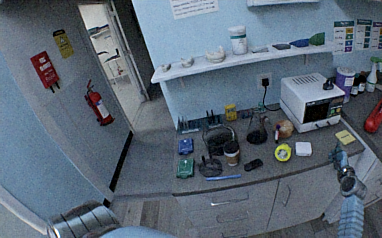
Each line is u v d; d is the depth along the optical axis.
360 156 0.662
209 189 0.667
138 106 3.435
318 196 0.803
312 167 0.617
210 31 0.783
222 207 0.785
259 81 0.910
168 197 1.659
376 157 0.545
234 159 0.693
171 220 1.446
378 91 0.806
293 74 0.903
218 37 0.800
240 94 0.980
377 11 0.618
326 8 0.674
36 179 0.937
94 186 1.540
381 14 0.621
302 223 1.118
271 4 0.697
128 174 2.023
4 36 0.751
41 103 1.106
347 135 0.654
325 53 0.819
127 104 3.646
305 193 0.762
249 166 0.691
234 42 0.714
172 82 0.936
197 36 0.798
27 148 0.925
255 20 0.746
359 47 0.767
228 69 0.895
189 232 1.320
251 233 1.062
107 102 2.130
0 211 1.720
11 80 0.846
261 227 1.000
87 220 0.186
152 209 1.576
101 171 1.729
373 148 0.564
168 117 2.848
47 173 1.052
